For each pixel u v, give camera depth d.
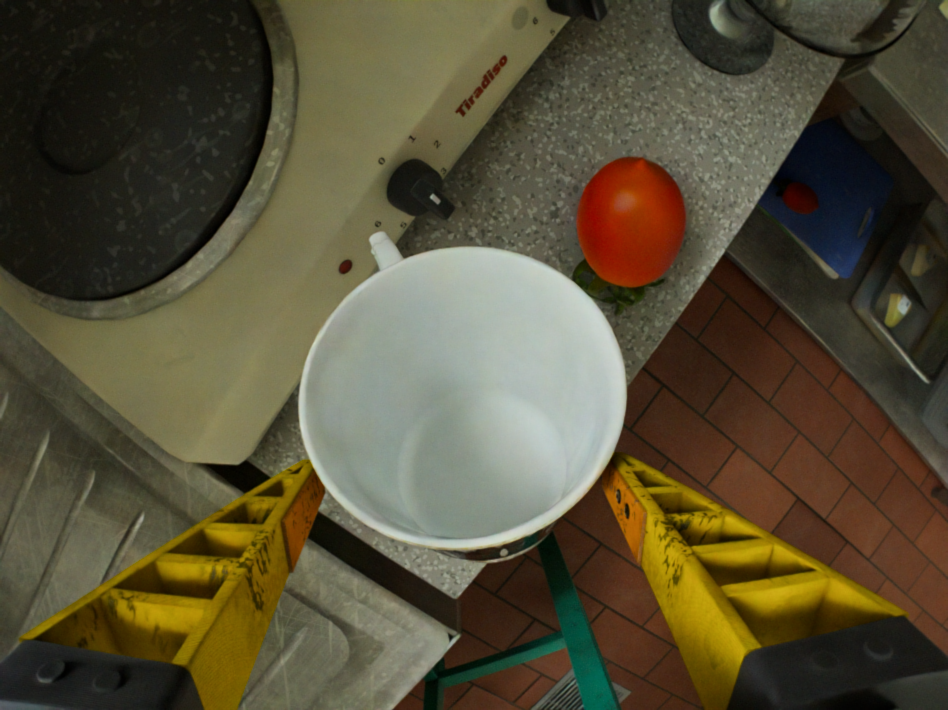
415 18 0.241
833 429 1.281
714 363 1.251
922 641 0.064
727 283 1.225
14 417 0.340
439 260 0.167
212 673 0.077
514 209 0.320
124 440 0.337
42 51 0.220
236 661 0.087
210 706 0.074
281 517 0.120
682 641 0.095
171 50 0.223
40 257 0.235
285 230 0.255
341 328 0.163
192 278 0.253
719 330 1.241
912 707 0.060
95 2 0.217
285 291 0.262
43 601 0.362
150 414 0.267
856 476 1.303
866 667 0.062
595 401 0.162
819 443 1.286
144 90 0.225
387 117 0.248
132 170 0.231
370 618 0.356
